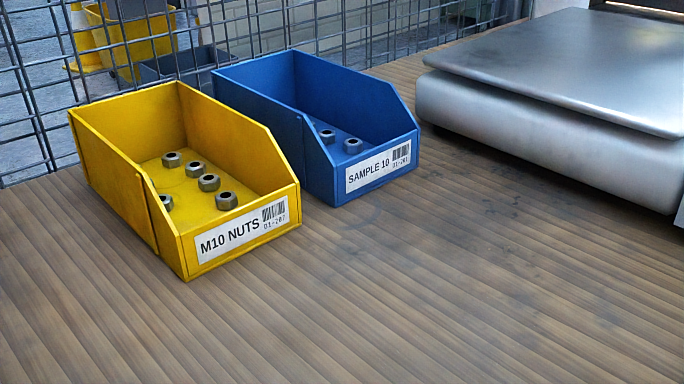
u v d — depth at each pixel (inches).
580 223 17.60
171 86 21.06
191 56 119.21
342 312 14.46
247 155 18.78
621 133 17.52
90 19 125.05
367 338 13.67
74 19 135.03
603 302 14.55
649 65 20.50
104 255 16.78
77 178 20.86
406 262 16.15
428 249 16.65
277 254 16.62
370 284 15.37
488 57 21.72
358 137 22.84
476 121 20.92
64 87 129.89
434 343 13.48
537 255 16.28
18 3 207.13
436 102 22.11
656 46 22.38
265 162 17.99
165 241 15.59
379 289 15.19
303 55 23.70
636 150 16.85
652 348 13.18
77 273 16.08
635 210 18.15
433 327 13.93
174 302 14.94
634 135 17.38
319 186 18.85
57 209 19.05
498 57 21.69
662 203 16.66
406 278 15.55
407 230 17.50
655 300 14.56
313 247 16.87
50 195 19.85
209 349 13.49
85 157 19.33
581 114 18.82
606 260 16.01
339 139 22.79
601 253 16.29
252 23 127.45
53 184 20.52
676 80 19.15
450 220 17.92
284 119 19.03
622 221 17.64
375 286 15.29
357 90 21.82
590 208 18.31
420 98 22.70
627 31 24.26
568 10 27.57
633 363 12.82
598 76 19.66
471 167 20.85
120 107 20.06
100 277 15.91
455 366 12.87
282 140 19.63
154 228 15.96
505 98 20.18
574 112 18.98
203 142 21.20
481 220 17.87
